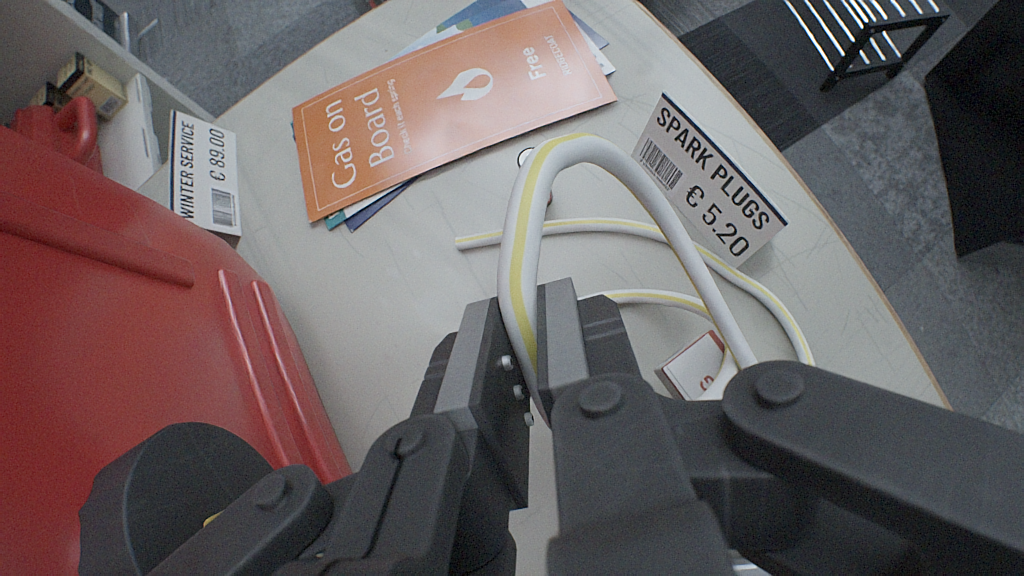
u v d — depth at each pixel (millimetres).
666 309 247
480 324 80
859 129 1213
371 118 284
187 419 131
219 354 166
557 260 258
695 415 51
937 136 1186
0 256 83
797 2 1329
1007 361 1024
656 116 231
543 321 75
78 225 112
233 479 111
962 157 1060
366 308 263
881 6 1305
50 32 401
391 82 288
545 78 277
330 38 312
